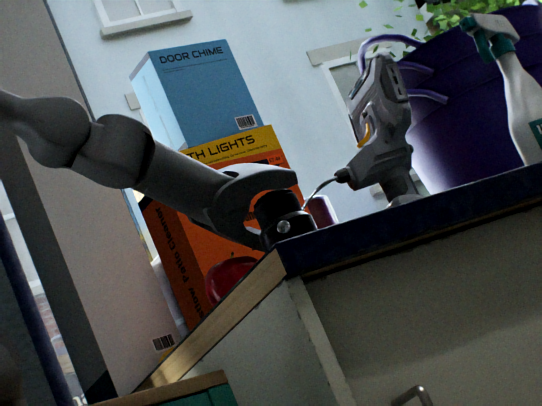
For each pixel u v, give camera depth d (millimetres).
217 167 1952
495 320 1548
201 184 1703
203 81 2244
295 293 1443
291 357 1474
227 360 1614
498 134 2119
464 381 1504
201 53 2266
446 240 1566
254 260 1738
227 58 2286
